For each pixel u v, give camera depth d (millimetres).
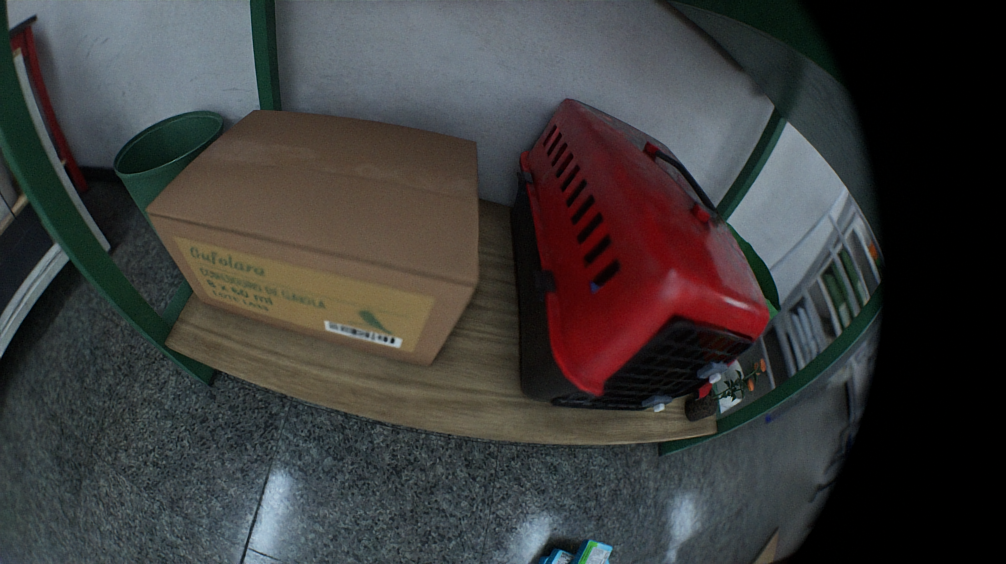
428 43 460
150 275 676
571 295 272
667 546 292
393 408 367
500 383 396
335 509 422
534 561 352
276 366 386
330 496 436
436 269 253
